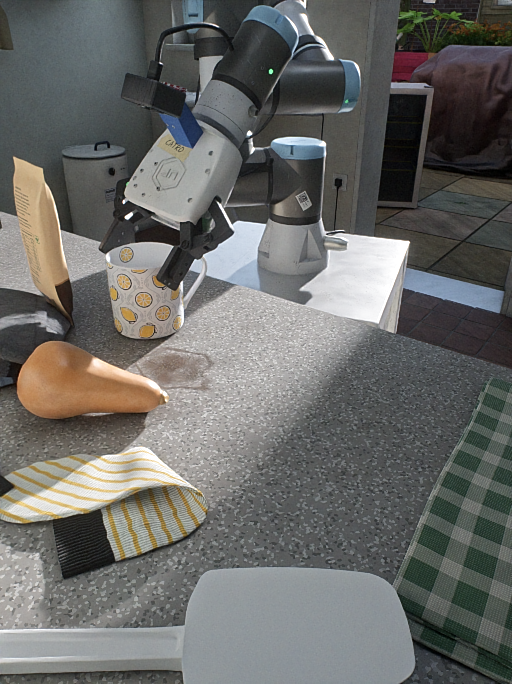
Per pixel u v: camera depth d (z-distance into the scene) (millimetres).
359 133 2815
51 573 351
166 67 3364
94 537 372
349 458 448
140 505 395
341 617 306
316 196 915
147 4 3268
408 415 499
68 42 2985
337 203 3041
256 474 431
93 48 3115
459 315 2727
